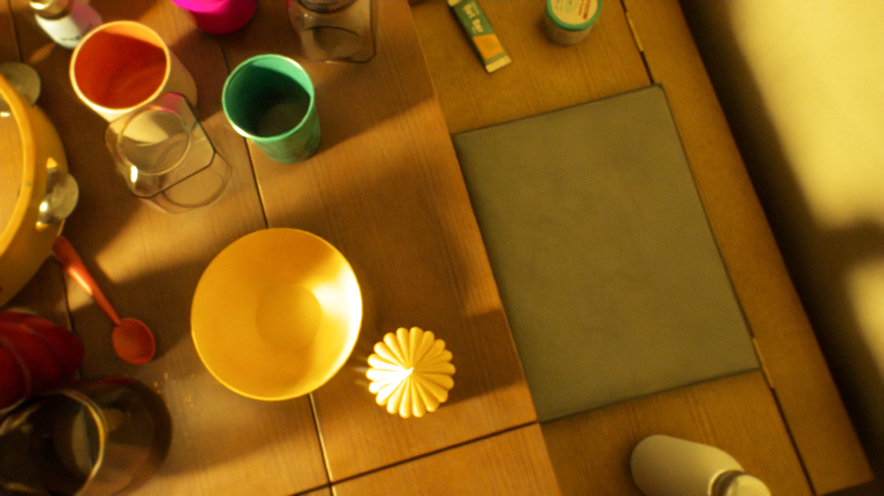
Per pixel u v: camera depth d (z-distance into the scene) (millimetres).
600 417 911
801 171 905
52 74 694
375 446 618
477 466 613
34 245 625
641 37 1021
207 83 690
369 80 689
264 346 628
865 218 813
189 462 617
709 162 981
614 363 893
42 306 646
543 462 614
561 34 992
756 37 919
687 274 915
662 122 960
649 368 892
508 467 613
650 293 914
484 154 953
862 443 947
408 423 621
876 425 906
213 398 628
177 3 642
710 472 699
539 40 1022
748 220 963
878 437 909
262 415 624
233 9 659
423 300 644
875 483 946
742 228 961
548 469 613
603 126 958
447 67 1014
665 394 916
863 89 760
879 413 893
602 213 932
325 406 625
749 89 967
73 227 661
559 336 900
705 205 968
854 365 914
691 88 1004
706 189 973
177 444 620
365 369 631
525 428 620
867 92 755
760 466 897
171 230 660
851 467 897
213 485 613
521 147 954
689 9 1064
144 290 648
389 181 668
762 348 928
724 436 905
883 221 786
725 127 991
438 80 1010
